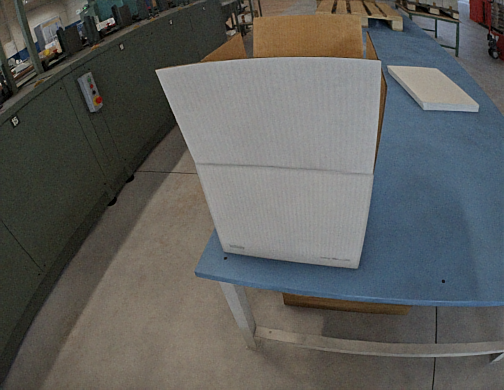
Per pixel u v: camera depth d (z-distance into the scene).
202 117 0.439
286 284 0.605
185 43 2.348
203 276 0.670
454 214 0.637
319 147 0.423
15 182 1.100
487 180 0.690
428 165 0.785
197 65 0.366
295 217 0.546
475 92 1.113
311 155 0.440
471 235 0.578
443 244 0.585
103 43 1.560
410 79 1.175
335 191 0.477
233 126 0.438
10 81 1.311
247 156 0.480
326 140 0.409
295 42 0.715
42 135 1.224
